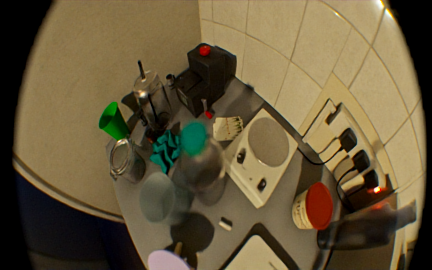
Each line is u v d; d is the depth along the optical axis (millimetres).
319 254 221
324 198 205
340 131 198
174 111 386
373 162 132
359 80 120
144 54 319
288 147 272
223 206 282
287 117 357
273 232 256
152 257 191
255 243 234
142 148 341
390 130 77
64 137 184
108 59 227
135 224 262
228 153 273
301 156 322
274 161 260
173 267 186
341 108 177
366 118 138
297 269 217
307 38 177
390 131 78
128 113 394
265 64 313
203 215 275
